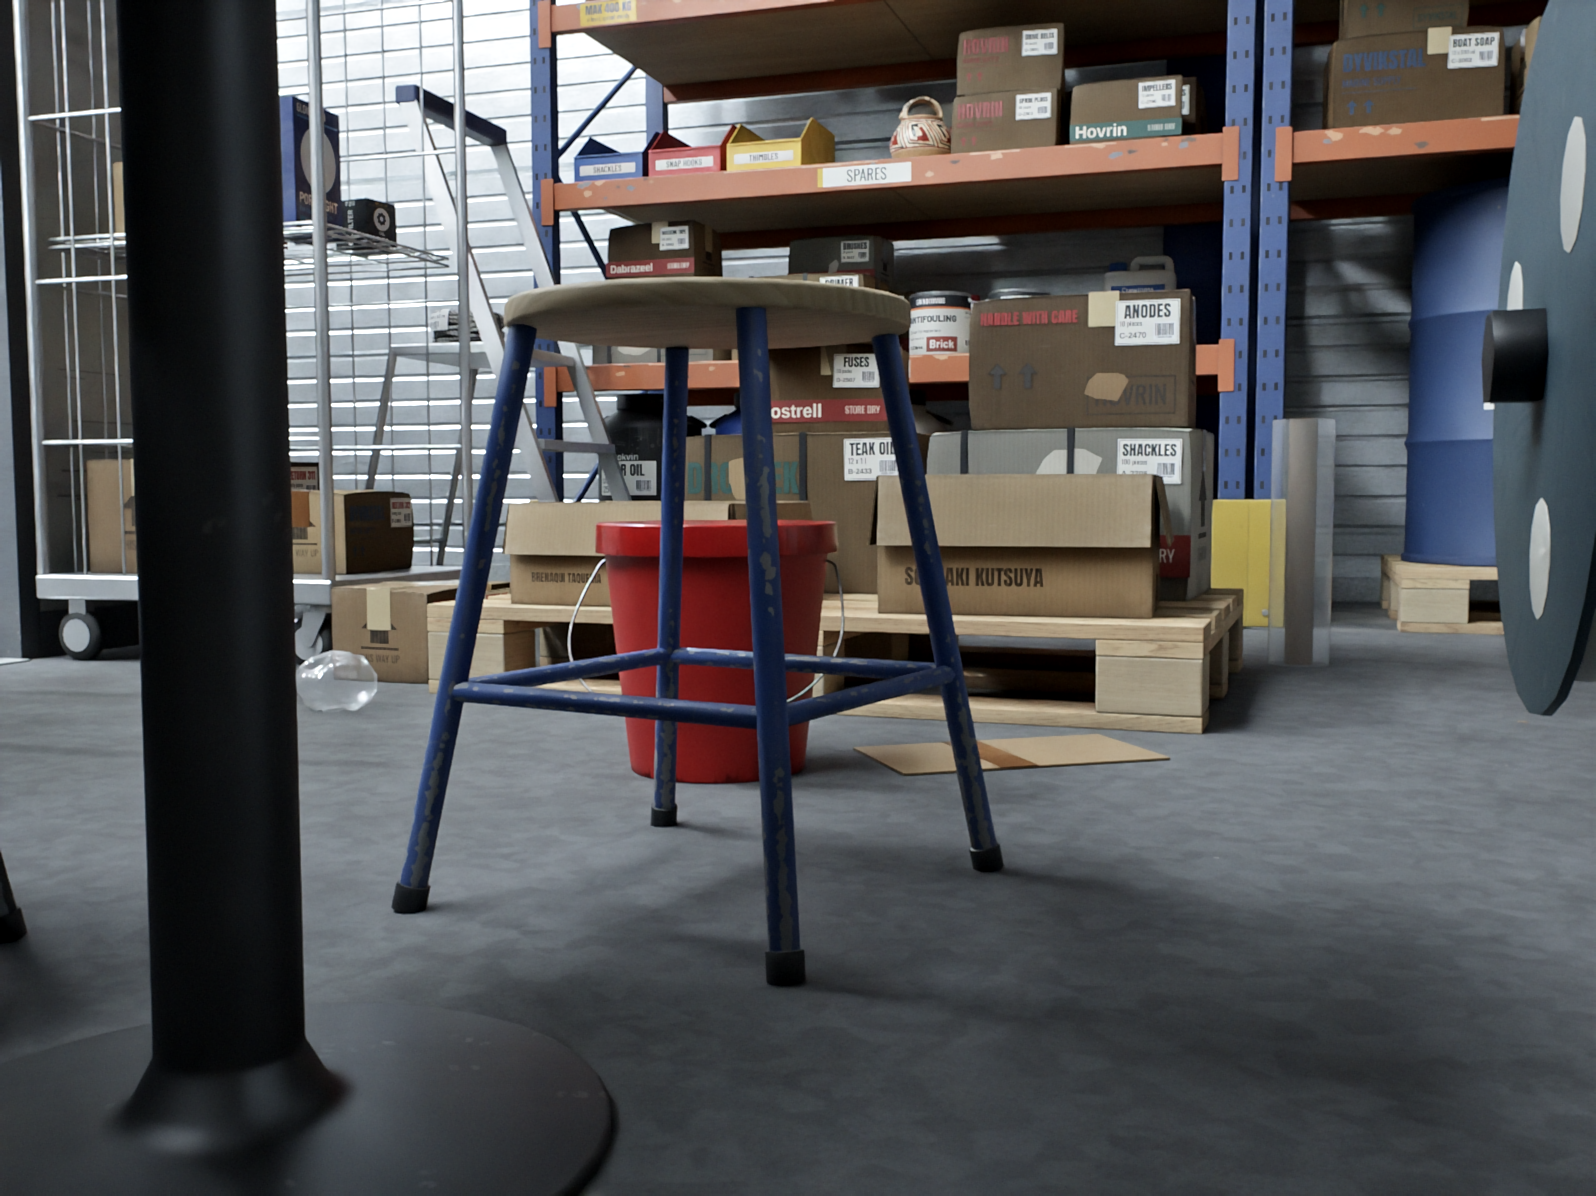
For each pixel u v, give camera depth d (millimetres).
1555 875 1252
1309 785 1632
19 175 2849
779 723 996
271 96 698
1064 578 2094
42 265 2905
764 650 1002
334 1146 695
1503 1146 737
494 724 2071
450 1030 863
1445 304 3507
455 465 3825
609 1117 755
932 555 1233
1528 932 1092
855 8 3904
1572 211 780
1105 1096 797
